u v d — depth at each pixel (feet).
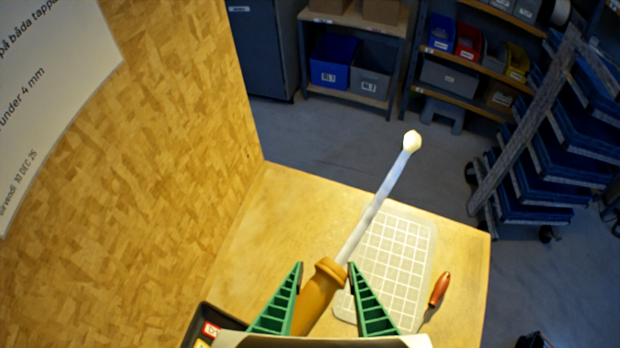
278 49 5.230
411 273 1.613
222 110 1.438
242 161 1.826
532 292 3.858
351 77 5.794
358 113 6.379
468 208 4.804
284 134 6.206
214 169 1.524
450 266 1.611
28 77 0.420
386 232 1.767
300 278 0.547
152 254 1.159
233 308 1.606
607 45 2.677
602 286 3.424
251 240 1.828
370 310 0.419
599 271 3.619
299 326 0.523
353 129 6.130
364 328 0.371
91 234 0.789
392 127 6.091
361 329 0.380
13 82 0.376
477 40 4.226
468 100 5.037
